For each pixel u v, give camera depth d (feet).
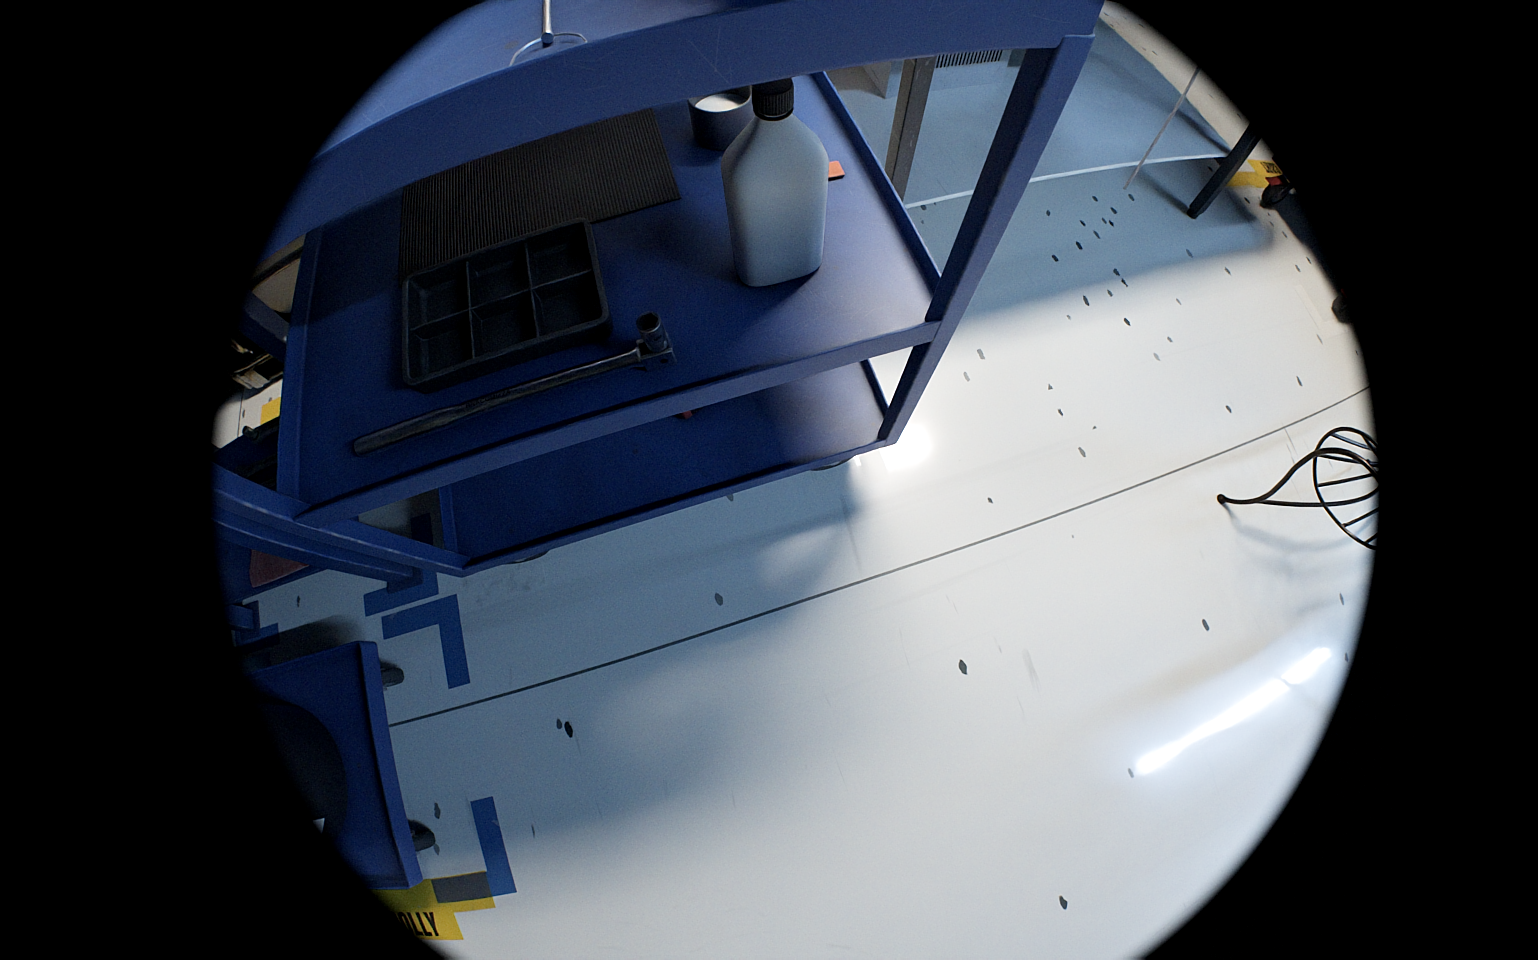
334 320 1.946
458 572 2.643
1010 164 1.172
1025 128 1.074
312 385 1.851
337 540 1.829
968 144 3.487
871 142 3.475
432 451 1.761
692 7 0.854
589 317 1.908
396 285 1.992
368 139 0.655
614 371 1.807
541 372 1.855
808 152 1.472
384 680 2.871
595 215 2.076
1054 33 0.846
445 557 2.510
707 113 2.017
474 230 2.065
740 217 1.625
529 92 0.707
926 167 3.403
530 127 0.761
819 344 1.891
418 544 2.313
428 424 1.718
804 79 2.364
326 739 2.506
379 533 2.052
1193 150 3.583
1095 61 3.912
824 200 1.666
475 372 1.805
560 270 1.978
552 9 0.873
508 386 1.839
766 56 0.778
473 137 0.738
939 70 3.505
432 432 1.745
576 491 2.870
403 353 1.756
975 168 3.410
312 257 2.031
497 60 0.818
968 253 1.489
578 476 2.897
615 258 2.013
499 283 1.963
